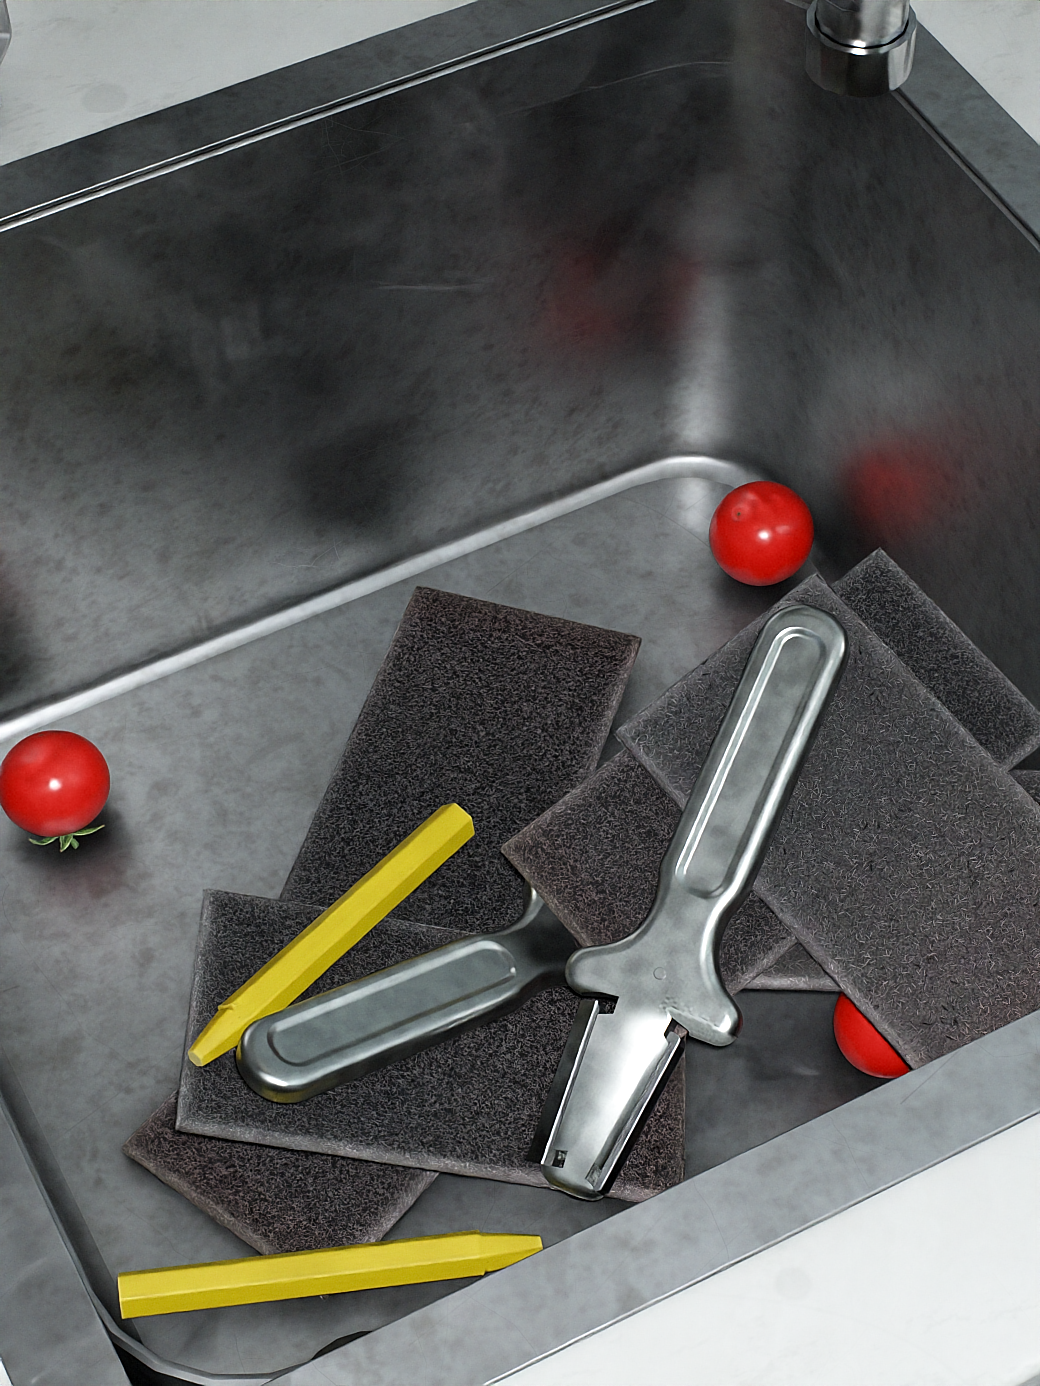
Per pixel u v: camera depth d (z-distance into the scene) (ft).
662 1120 2.693
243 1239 2.644
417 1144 2.612
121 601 3.001
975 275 2.665
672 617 3.118
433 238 2.859
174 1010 2.816
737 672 2.738
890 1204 1.954
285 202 2.734
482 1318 1.900
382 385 2.967
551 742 2.955
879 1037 2.668
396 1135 2.616
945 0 2.767
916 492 2.923
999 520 2.786
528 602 3.136
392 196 2.794
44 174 2.626
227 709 3.052
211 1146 2.693
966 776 2.671
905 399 2.875
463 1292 1.912
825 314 2.970
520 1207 2.672
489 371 3.029
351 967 2.707
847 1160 1.968
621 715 3.035
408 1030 2.611
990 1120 1.985
